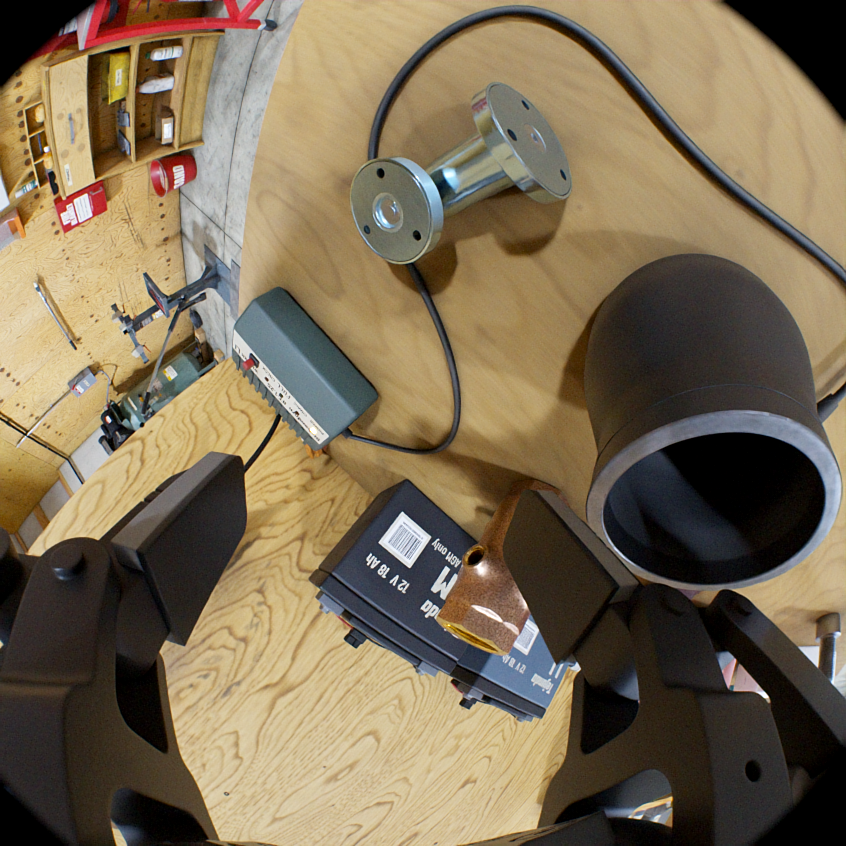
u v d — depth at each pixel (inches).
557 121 2.76
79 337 63.08
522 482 8.83
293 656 12.36
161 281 82.19
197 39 16.23
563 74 2.09
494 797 12.58
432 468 11.41
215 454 2.31
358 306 7.98
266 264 8.79
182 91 25.55
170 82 22.69
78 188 25.02
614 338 3.25
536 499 2.63
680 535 3.14
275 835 6.66
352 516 16.31
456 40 2.24
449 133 3.72
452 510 12.76
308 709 11.50
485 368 7.07
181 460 13.00
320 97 3.92
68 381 68.49
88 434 94.92
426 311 6.90
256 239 8.18
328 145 4.83
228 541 2.29
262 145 5.40
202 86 28.35
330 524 15.62
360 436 11.76
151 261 71.21
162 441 12.74
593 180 3.18
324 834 7.77
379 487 15.53
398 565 11.49
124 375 97.63
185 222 68.22
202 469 2.04
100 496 10.30
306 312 9.40
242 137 38.34
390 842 8.65
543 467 8.07
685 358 2.12
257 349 8.77
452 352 7.26
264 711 10.51
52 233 31.80
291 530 14.60
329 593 10.03
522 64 2.23
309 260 7.70
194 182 53.63
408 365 8.49
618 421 2.64
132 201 47.61
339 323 8.89
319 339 9.12
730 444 3.75
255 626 12.12
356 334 8.81
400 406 9.98
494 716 15.41
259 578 13.06
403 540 11.93
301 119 4.49
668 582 2.84
